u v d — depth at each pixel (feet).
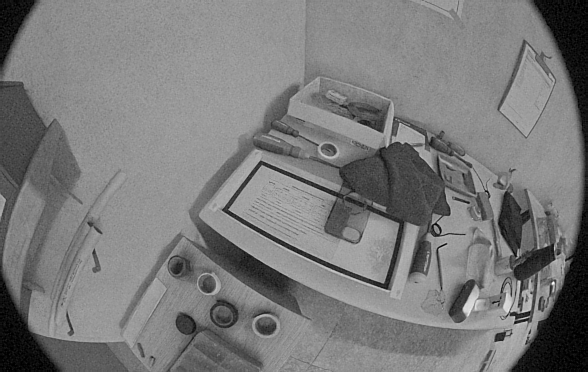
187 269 0.923
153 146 0.812
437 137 1.505
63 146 0.311
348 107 1.651
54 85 0.177
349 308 2.430
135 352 0.474
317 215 1.111
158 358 0.513
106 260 0.608
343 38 1.553
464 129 1.365
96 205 0.507
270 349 0.694
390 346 1.756
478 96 0.992
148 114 0.708
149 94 0.663
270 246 1.005
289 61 1.723
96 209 0.503
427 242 0.849
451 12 0.615
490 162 1.273
